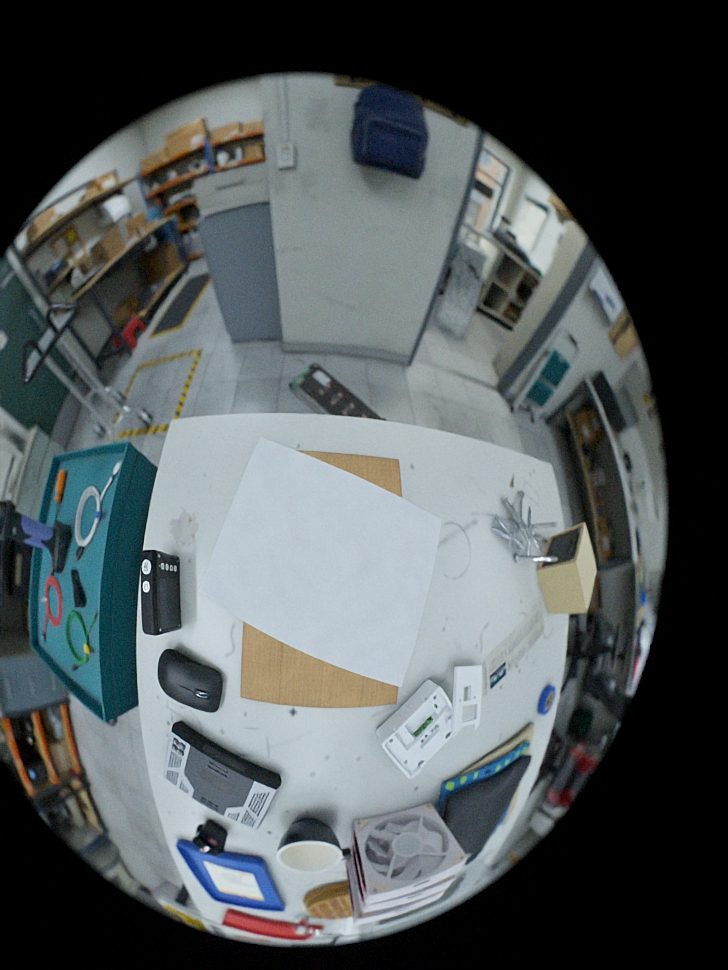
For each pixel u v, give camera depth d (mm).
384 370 1366
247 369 1393
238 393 1337
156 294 1684
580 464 1081
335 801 184
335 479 300
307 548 278
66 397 1238
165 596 232
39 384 852
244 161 949
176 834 140
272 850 147
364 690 230
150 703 225
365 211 554
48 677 624
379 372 1360
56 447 948
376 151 217
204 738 212
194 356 1475
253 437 325
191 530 292
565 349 611
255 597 264
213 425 334
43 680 566
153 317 1765
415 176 276
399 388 1323
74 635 257
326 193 499
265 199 582
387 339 1245
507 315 1593
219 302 1159
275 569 272
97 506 321
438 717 194
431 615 253
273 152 307
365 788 188
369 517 285
